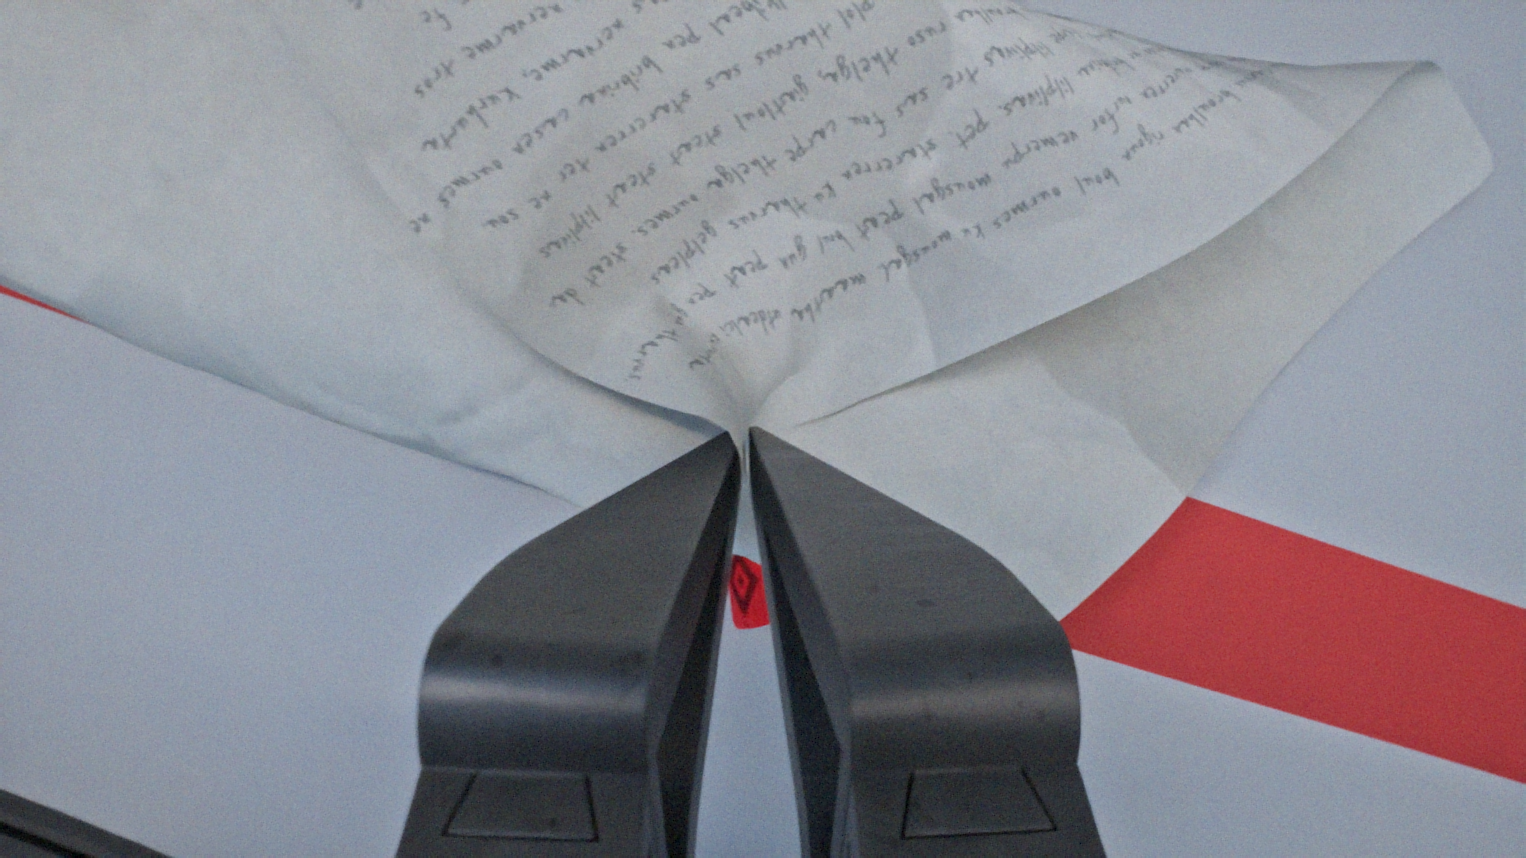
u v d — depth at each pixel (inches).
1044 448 6.17
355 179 5.51
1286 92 5.54
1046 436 6.20
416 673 7.28
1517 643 6.80
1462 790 6.90
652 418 5.76
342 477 7.22
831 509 4.12
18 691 7.51
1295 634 6.90
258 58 5.60
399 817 7.37
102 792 7.52
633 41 5.14
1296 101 5.50
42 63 5.34
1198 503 6.88
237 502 7.29
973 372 6.30
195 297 5.51
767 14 5.12
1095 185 5.42
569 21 5.02
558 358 5.08
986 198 5.49
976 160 5.39
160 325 5.68
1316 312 6.67
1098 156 5.36
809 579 3.46
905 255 5.73
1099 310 6.61
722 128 5.50
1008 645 2.86
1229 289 6.70
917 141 5.38
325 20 4.52
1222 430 6.47
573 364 5.09
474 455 5.81
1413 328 6.72
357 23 4.60
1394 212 6.61
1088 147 5.34
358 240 5.45
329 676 7.33
